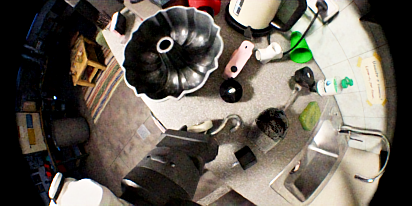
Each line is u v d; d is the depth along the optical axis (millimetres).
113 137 1226
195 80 307
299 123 300
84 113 1267
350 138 211
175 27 299
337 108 289
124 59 228
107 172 1202
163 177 91
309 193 291
